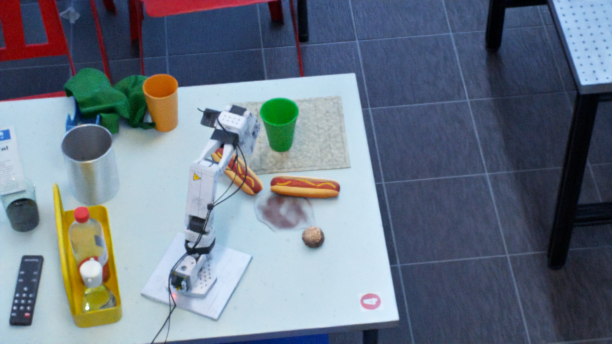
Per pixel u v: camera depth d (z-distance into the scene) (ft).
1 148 9.849
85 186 9.355
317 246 9.190
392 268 12.200
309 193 9.444
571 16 10.878
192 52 14.110
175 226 9.372
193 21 14.427
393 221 12.563
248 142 9.099
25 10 14.583
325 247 9.229
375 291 8.977
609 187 12.797
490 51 14.037
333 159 9.745
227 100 10.174
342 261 9.147
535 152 13.108
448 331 11.738
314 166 9.704
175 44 14.195
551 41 14.135
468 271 12.165
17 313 8.836
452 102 13.571
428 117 13.439
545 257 12.256
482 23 14.337
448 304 11.927
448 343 11.655
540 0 13.601
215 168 8.584
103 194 9.448
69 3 14.648
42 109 10.141
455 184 12.852
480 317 11.830
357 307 8.893
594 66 10.494
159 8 12.408
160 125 9.906
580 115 10.674
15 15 11.210
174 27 14.369
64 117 10.083
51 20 11.277
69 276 9.015
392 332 11.740
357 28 14.315
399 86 13.733
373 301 8.921
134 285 9.041
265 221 9.389
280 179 9.502
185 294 8.916
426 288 12.047
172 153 9.826
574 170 11.209
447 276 12.131
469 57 13.997
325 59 14.011
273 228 9.347
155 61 14.029
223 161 8.681
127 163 9.768
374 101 13.598
